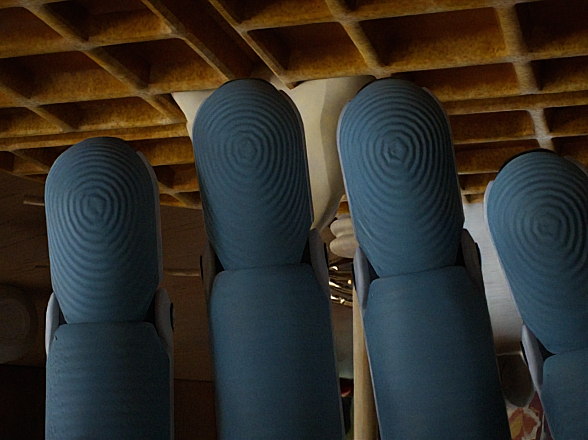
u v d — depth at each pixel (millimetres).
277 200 138
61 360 137
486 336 134
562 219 114
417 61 209
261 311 139
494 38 205
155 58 222
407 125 127
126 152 136
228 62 215
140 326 138
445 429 129
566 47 202
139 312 139
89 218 133
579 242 115
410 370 131
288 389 138
